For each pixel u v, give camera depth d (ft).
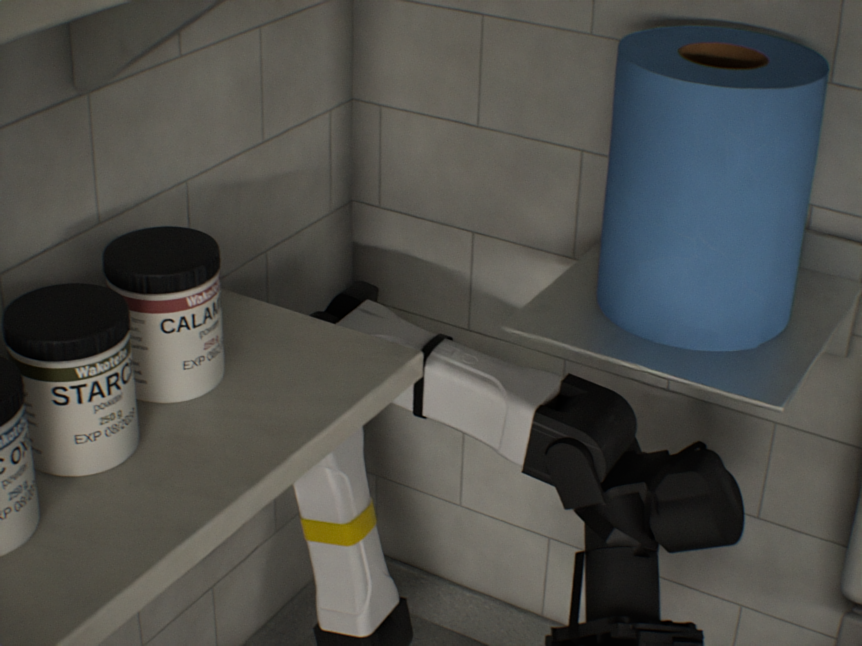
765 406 2.889
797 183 2.959
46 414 2.662
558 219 3.853
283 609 4.496
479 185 3.943
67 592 2.417
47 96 2.933
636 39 3.082
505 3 3.659
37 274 3.059
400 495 4.611
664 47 3.033
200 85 3.397
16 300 2.723
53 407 2.651
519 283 4.010
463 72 3.816
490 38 3.727
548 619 4.492
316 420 2.960
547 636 3.397
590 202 3.777
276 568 4.393
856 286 3.406
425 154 3.996
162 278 2.848
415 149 4.007
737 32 3.175
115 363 2.677
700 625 4.177
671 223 2.967
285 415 2.974
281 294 3.992
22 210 2.961
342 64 3.947
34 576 2.452
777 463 3.803
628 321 3.142
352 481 3.813
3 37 1.824
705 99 2.813
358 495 3.844
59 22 1.912
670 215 2.961
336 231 4.170
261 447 2.859
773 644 4.062
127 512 2.639
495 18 3.694
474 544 4.528
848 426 3.640
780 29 3.296
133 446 2.808
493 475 4.363
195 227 3.540
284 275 3.979
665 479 3.260
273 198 3.822
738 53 3.079
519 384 3.395
